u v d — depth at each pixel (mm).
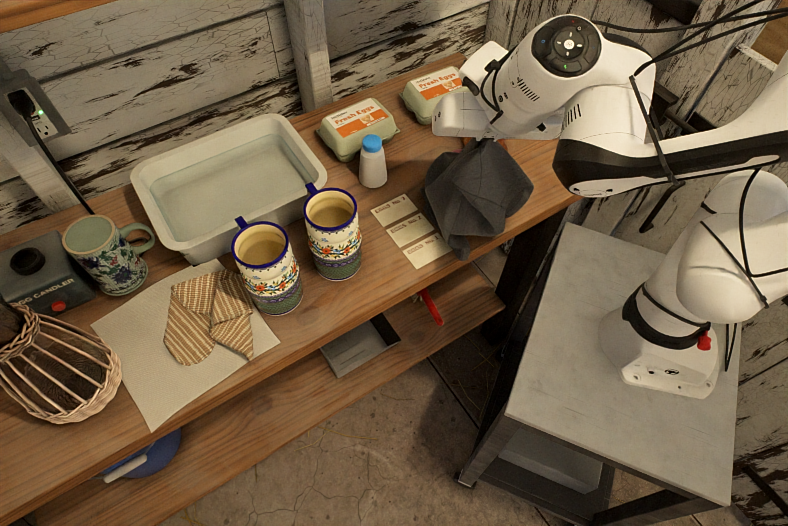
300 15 1033
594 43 529
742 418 1310
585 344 981
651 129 542
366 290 941
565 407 913
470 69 676
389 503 1532
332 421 1659
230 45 1088
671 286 788
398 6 1263
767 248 610
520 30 1383
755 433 1296
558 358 964
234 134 1034
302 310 915
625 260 1090
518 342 1590
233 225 900
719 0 898
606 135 565
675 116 1058
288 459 1592
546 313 1015
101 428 794
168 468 1288
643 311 851
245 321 877
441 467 1591
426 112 1139
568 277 1063
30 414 802
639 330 871
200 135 1210
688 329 817
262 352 868
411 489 1554
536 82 553
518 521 1515
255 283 813
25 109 776
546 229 1234
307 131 1162
